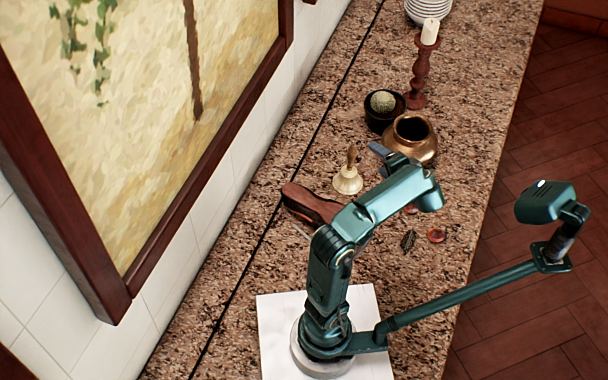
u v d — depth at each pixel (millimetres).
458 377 2219
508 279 1106
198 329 1363
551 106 3009
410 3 1908
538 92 3066
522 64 1868
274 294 1395
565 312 2368
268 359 1306
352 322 1354
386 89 1696
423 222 1529
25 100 648
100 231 914
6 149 650
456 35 1947
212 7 1036
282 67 1575
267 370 1292
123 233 985
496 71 1849
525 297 2405
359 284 1427
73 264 861
